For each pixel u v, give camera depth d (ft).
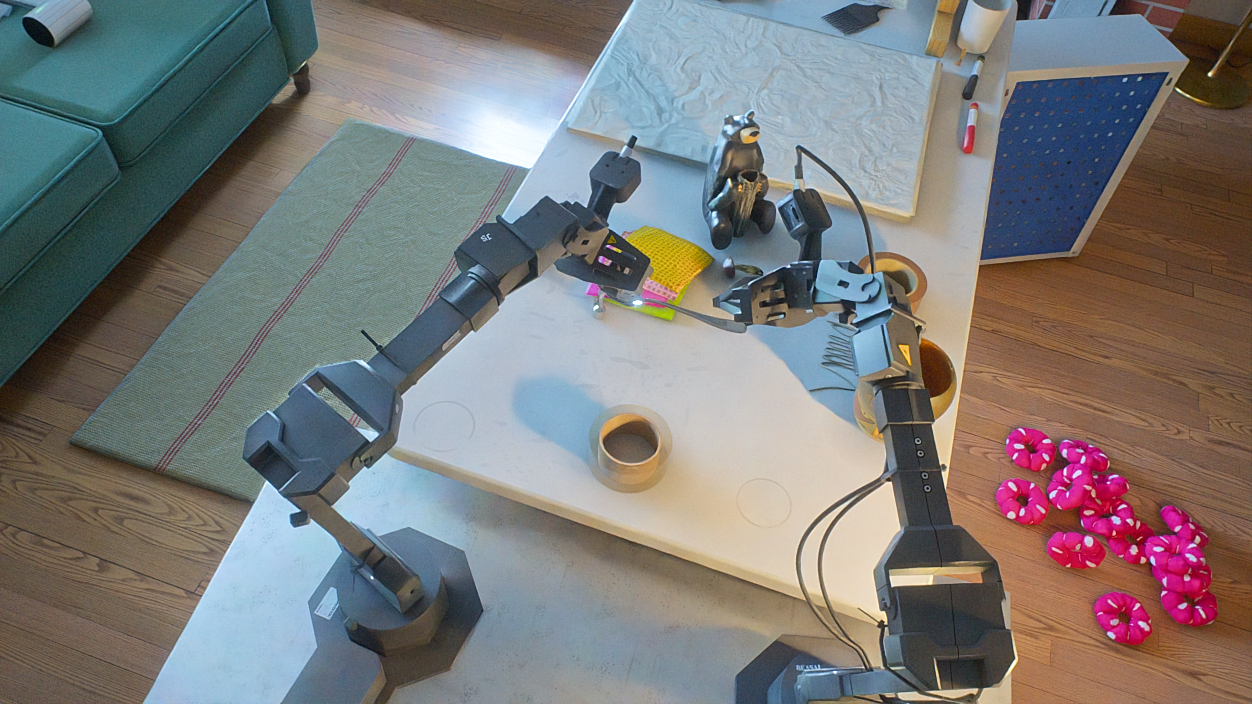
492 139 8.993
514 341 4.484
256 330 7.397
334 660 3.621
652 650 3.919
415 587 3.551
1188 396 7.729
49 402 6.889
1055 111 7.237
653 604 4.040
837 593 3.831
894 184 5.258
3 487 6.460
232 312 7.482
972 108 5.776
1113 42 7.177
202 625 3.842
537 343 4.487
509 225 3.042
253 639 3.823
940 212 5.256
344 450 2.703
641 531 3.937
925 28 6.345
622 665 3.871
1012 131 7.303
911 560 2.609
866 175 5.286
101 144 6.619
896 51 6.031
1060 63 6.927
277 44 8.338
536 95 9.442
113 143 6.794
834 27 6.272
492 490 4.076
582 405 4.292
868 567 3.911
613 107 5.480
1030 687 6.155
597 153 5.339
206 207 8.177
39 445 6.673
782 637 3.964
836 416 4.362
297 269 7.804
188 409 6.918
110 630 5.931
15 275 6.250
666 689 3.826
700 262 4.791
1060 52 7.033
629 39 5.894
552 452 4.130
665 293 4.642
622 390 4.359
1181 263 8.672
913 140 5.503
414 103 9.225
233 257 7.813
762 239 5.023
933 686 2.466
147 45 7.189
